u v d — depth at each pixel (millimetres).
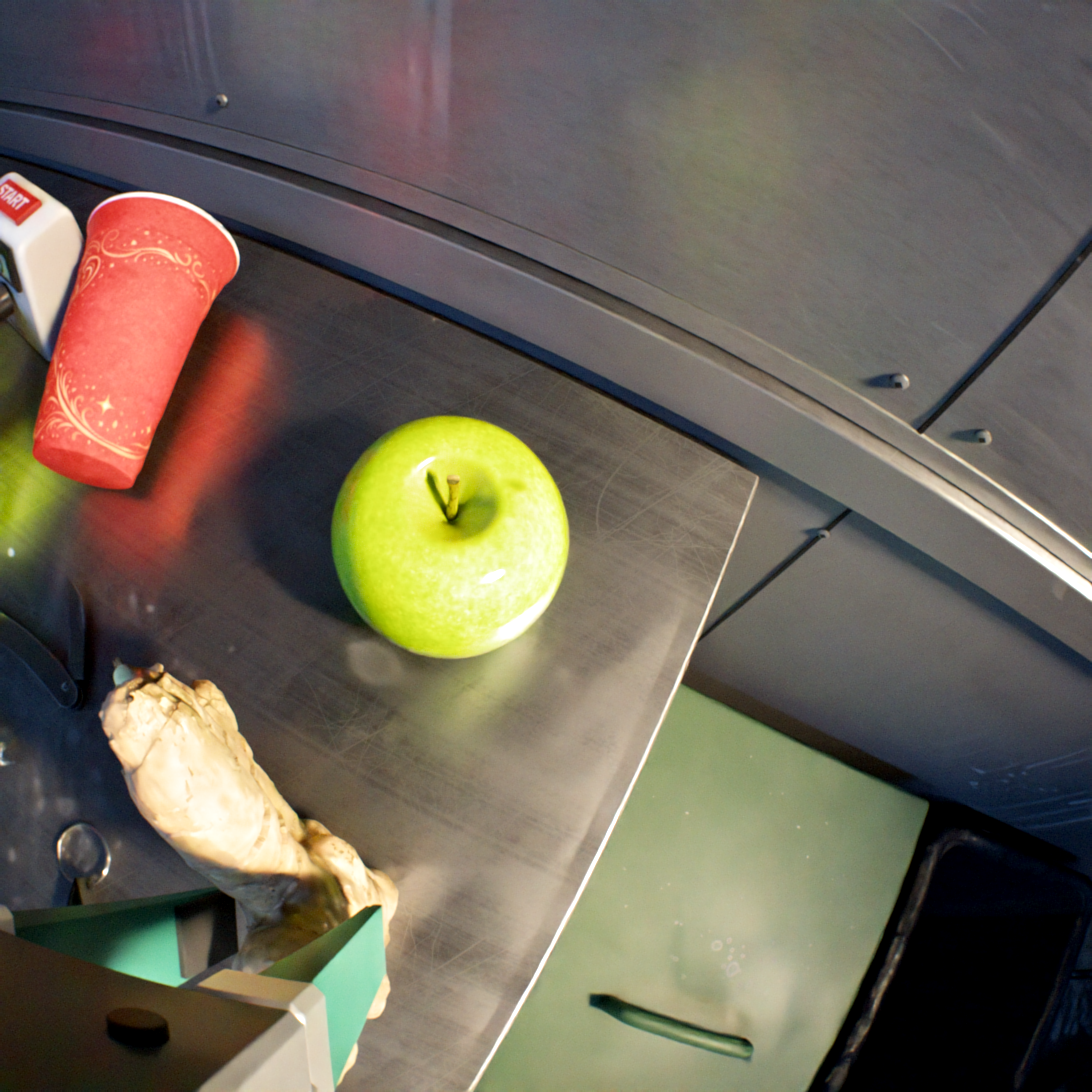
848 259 224
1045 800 496
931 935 745
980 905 679
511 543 215
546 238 285
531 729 265
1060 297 184
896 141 176
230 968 213
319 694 259
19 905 203
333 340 319
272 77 259
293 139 291
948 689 426
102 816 227
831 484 316
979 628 354
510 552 214
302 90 261
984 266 194
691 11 171
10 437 280
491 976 227
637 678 277
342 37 228
